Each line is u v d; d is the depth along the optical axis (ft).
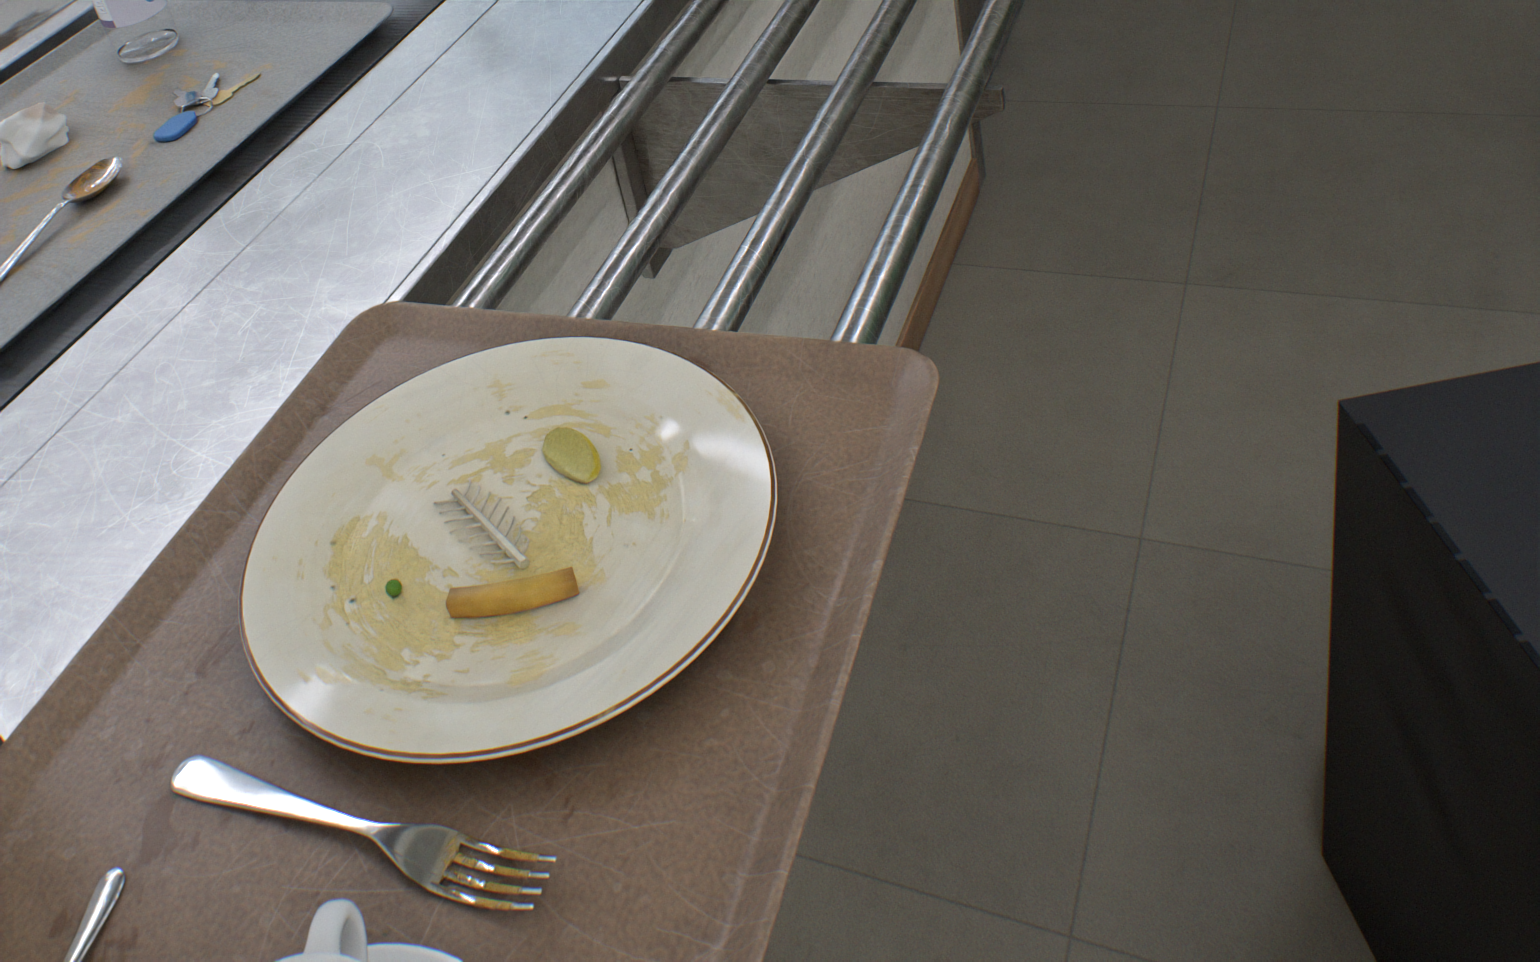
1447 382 3.440
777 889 1.664
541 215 3.206
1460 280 6.366
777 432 2.386
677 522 2.225
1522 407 3.324
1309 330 6.310
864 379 2.442
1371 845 3.892
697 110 3.805
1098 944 4.286
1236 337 6.375
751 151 3.800
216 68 4.313
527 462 2.423
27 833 2.024
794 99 3.649
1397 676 3.466
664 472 2.327
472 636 2.118
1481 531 3.060
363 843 1.888
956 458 6.125
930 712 5.092
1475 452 3.243
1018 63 8.887
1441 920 3.514
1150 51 8.655
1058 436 6.102
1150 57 8.595
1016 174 7.854
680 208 3.168
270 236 3.379
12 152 3.988
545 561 2.216
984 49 3.400
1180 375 6.250
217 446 2.725
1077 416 6.178
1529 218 6.614
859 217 5.964
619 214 4.001
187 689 2.190
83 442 2.834
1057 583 5.448
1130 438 6.000
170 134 3.928
